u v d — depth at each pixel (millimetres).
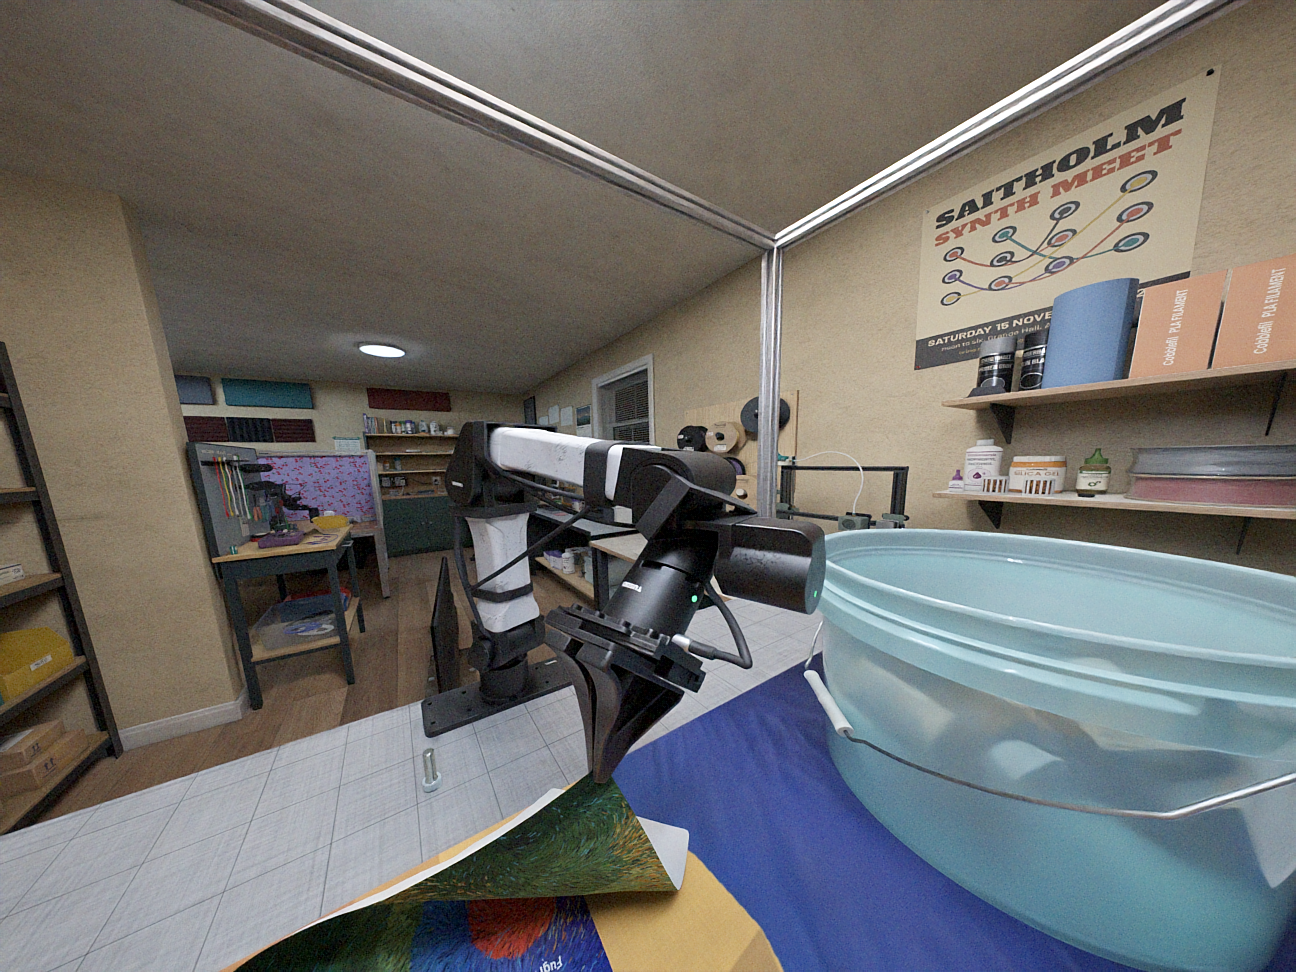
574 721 431
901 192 1126
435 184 1126
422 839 300
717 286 1774
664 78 828
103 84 813
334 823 315
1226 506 627
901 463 1207
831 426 1387
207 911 254
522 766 369
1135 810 178
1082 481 835
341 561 3354
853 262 1261
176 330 2262
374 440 3928
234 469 1560
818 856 280
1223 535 744
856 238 1244
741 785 342
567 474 313
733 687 488
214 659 1376
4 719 934
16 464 1101
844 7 704
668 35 744
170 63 774
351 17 702
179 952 233
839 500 1393
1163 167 754
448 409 4231
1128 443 828
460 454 384
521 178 1110
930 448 1137
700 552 252
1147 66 756
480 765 372
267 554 1425
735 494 1426
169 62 772
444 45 752
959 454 1080
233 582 1394
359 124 922
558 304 2010
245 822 317
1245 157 683
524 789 343
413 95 391
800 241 672
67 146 966
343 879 272
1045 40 768
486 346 2710
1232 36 681
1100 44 373
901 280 1151
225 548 1414
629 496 261
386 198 1181
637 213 1280
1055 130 865
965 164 1000
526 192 1168
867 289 1234
